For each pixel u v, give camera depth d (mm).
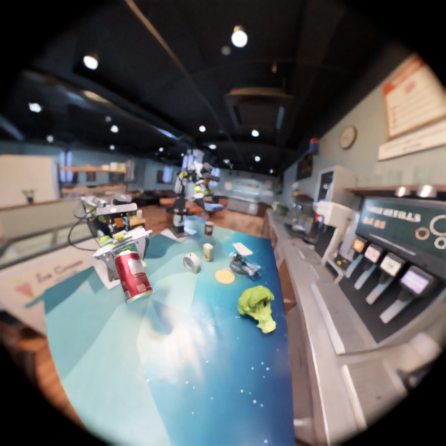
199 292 374
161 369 84
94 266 266
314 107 886
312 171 1545
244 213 6462
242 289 422
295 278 506
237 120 1374
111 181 3178
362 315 137
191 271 483
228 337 207
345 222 508
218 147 4233
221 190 7253
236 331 229
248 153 4425
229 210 6716
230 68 620
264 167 5691
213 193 593
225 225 3942
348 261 383
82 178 1909
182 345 161
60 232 371
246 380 85
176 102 1347
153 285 340
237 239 939
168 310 260
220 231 1056
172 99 1236
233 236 988
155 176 5789
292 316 358
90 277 217
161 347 137
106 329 108
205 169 494
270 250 814
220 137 3070
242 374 100
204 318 265
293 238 1112
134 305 225
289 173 3290
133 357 83
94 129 1341
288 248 894
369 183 397
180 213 769
